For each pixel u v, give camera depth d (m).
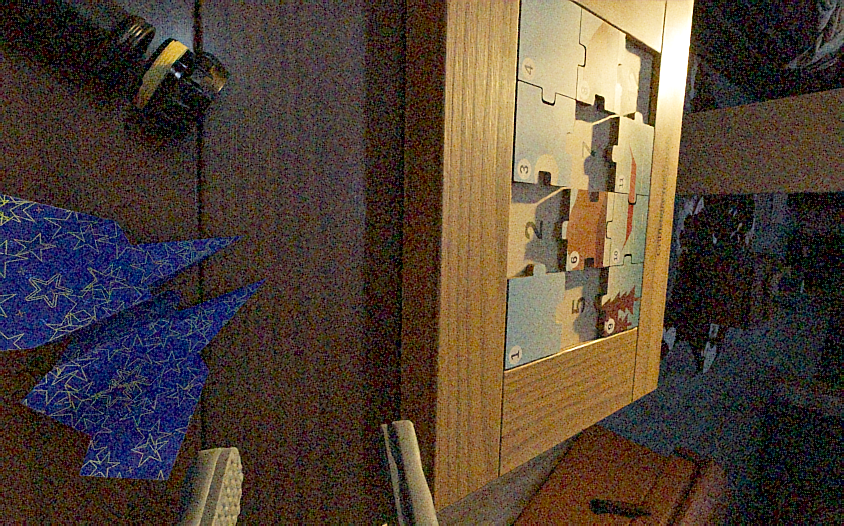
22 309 0.163
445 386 0.267
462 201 0.259
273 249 0.235
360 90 0.258
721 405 3.261
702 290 2.367
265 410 0.242
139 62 0.188
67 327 0.171
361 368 0.280
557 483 1.657
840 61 2.471
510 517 1.634
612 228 0.380
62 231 0.168
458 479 0.284
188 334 0.200
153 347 0.191
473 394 0.285
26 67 0.166
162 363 0.195
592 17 0.326
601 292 0.392
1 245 0.157
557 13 0.298
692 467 1.518
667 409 2.558
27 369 0.176
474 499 1.483
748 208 3.147
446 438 0.273
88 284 0.174
